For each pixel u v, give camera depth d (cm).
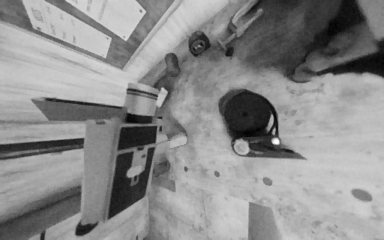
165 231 143.1
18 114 95.5
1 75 44.5
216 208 101.3
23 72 45.0
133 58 46.5
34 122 132.1
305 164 15.9
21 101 71.2
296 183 16.2
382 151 11.6
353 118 13.4
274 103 19.7
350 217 12.4
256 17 22.1
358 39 9.6
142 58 48.7
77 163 157.9
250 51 23.8
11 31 28.7
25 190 114.7
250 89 22.9
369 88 12.8
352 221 12.3
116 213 15.0
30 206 114.7
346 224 12.6
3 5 22.7
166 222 144.1
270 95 20.3
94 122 13.1
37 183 122.8
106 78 60.0
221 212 97.6
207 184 26.6
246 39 24.7
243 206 86.5
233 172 23.0
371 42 9.1
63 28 29.8
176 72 37.4
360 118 13.0
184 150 33.4
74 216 104.2
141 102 16.2
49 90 62.9
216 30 31.0
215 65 29.8
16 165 113.9
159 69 50.4
